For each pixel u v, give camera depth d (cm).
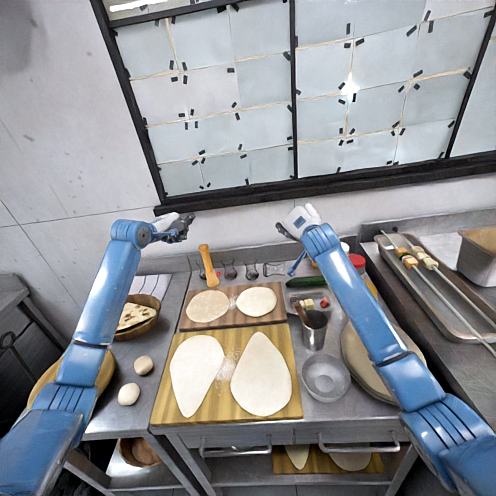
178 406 71.2
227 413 67.8
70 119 92.2
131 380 82.2
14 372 131.2
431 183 103.1
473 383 62.7
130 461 106.9
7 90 87.8
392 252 107.9
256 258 122.1
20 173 103.7
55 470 33.4
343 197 107.2
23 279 136.1
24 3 75.8
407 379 47.7
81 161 100.5
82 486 122.2
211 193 106.8
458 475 35.2
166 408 71.2
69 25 78.0
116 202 110.2
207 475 98.5
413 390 46.9
